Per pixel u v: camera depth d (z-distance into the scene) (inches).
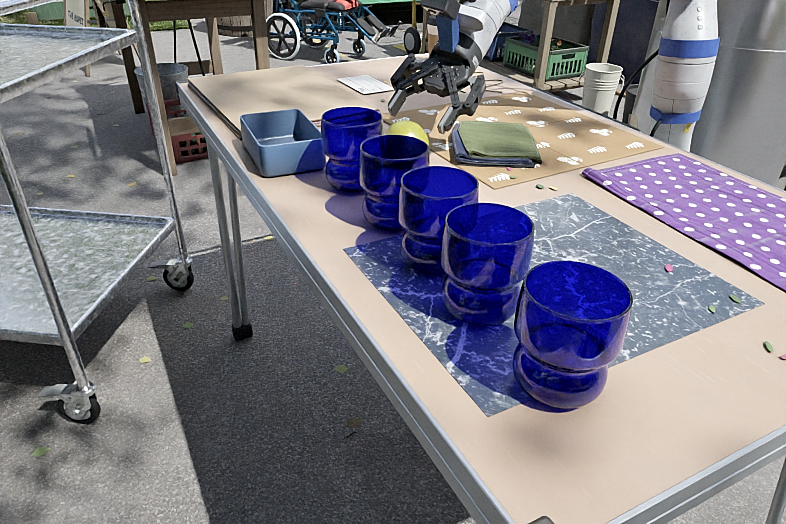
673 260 27.02
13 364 60.29
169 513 46.35
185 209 89.68
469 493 17.34
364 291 24.55
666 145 39.45
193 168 102.66
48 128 117.95
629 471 17.15
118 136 114.94
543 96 48.38
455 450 17.64
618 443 18.02
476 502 17.07
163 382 58.51
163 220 66.19
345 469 50.16
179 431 53.31
